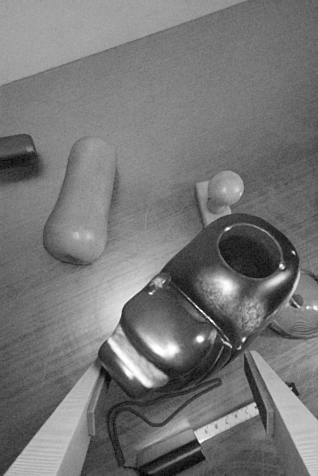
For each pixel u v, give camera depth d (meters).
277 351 0.336
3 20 0.350
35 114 0.400
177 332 0.101
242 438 0.313
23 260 0.350
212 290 0.127
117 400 0.317
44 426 0.090
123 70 0.424
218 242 0.135
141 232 0.365
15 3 0.341
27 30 0.370
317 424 0.088
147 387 0.100
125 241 0.361
